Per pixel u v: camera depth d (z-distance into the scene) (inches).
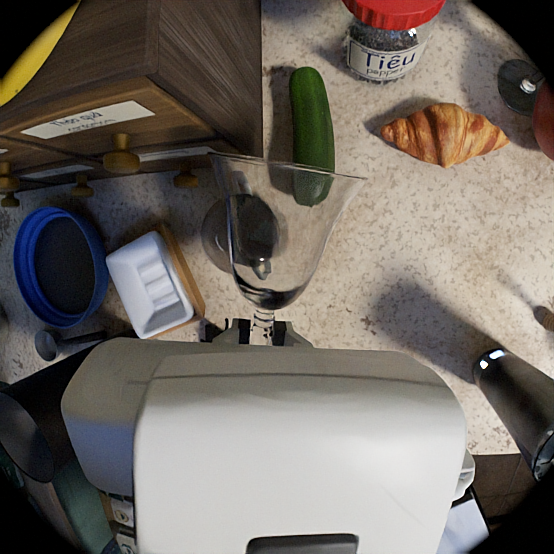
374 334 13.58
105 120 7.16
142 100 6.27
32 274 17.23
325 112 11.26
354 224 13.04
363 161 12.56
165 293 14.66
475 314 12.46
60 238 16.55
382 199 12.63
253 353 2.36
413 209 12.41
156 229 13.60
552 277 11.45
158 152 10.62
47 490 21.78
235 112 9.57
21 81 5.38
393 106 11.93
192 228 14.77
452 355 12.94
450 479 1.99
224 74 8.50
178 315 13.83
